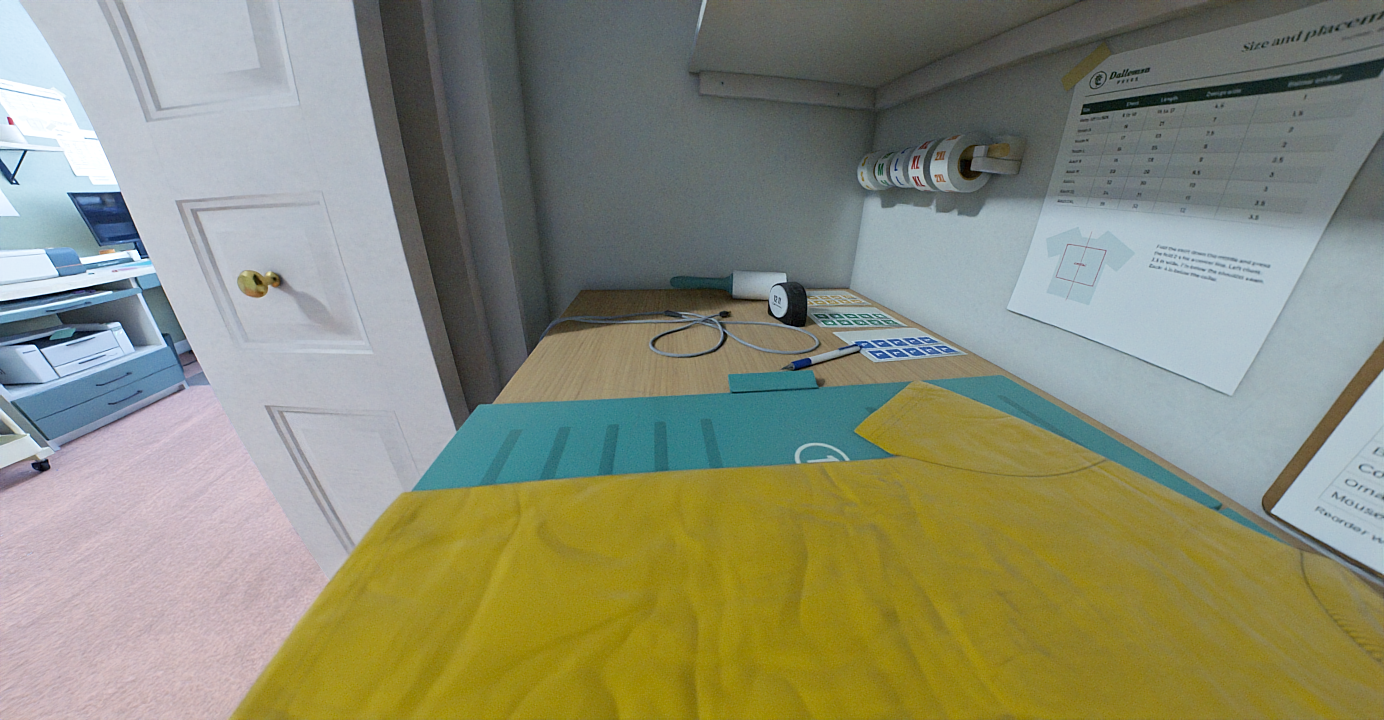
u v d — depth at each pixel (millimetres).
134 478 1138
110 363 1415
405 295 392
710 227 722
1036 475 242
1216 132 226
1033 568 176
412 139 424
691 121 642
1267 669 120
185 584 826
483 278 551
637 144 644
